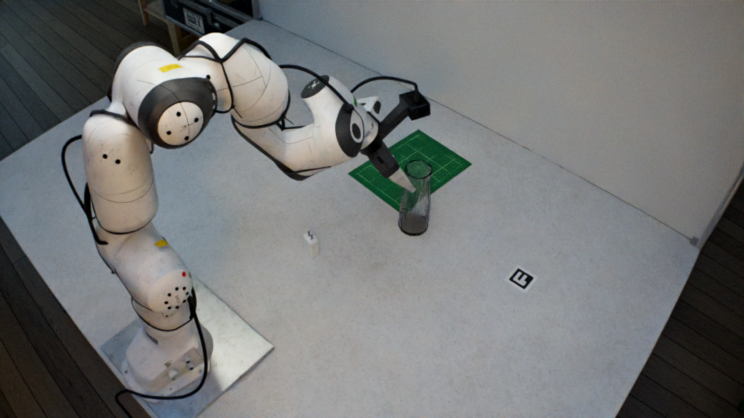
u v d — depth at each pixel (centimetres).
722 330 215.3
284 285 135.9
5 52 366.7
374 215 152.6
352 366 121.2
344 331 127.4
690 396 194.4
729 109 120.6
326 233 147.8
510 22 151.7
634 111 140.4
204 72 79.4
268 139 103.4
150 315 100.4
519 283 137.7
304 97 109.8
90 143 75.8
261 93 86.6
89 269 136.6
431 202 156.5
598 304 133.2
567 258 143.4
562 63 147.9
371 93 191.6
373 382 118.6
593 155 157.6
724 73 116.9
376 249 144.5
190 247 143.1
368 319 129.8
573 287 136.9
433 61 179.6
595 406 114.1
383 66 196.5
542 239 147.8
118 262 91.7
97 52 359.7
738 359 204.6
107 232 89.3
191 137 77.1
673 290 136.0
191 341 112.0
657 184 147.3
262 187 159.1
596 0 130.4
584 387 117.5
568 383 118.3
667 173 143.1
